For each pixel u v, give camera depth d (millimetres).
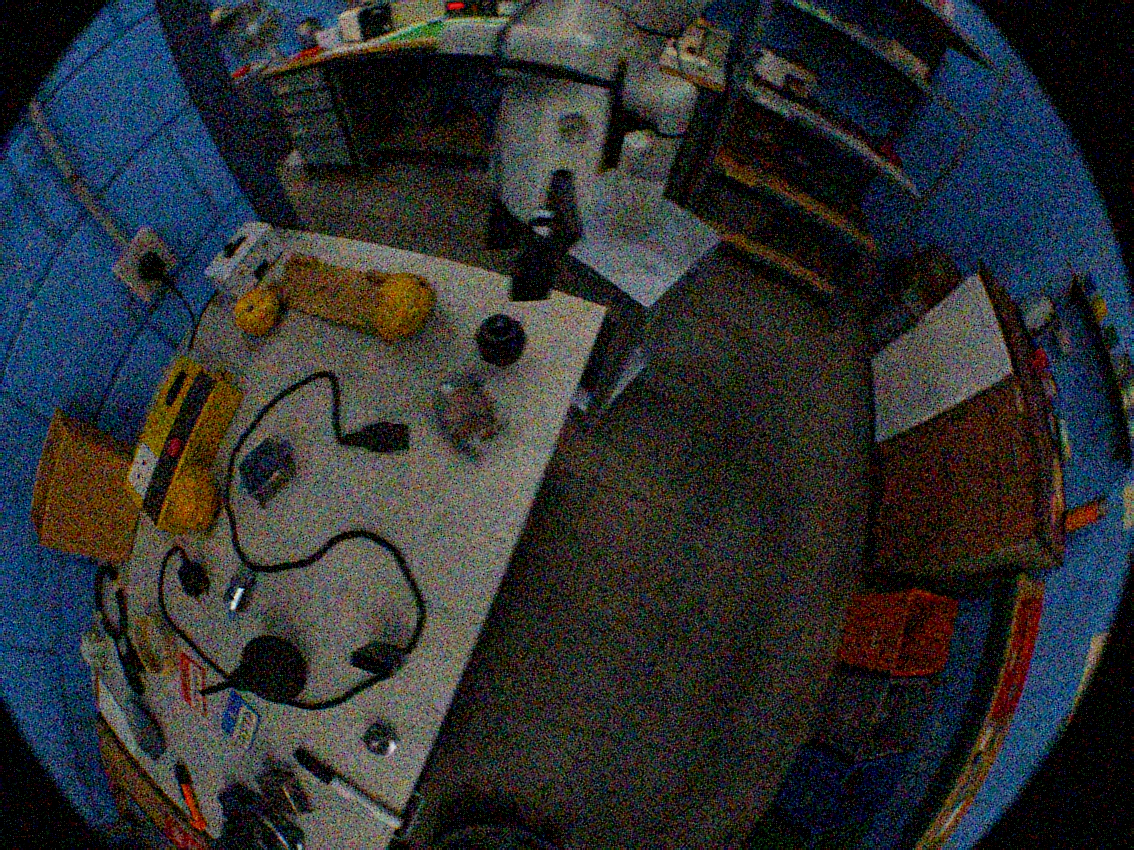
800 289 1576
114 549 253
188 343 397
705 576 1117
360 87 1286
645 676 1002
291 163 1842
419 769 249
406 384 383
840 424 1326
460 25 113
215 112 259
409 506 341
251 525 322
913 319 1173
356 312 406
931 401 933
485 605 314
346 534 322
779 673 986
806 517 1187
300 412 368
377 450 349
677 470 1237
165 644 238
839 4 419
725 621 1063
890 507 1045
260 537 319
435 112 1543
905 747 540
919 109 612
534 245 236
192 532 311
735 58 985
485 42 117
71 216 122
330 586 309
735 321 1466
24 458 126
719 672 1000
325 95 1169
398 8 973
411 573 320
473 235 1568
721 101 1239
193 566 278
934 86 434
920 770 414
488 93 1627
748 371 1384
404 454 358
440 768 859
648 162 492
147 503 269
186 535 308
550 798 832
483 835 752
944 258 1048
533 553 1133
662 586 1105
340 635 293
